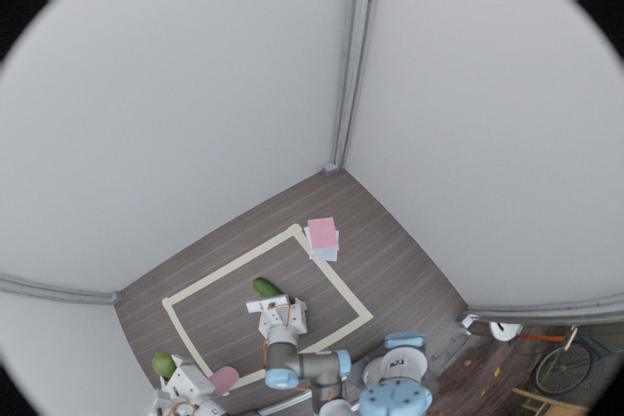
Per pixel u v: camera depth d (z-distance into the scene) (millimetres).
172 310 505
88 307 356
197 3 116
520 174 210
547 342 822
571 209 139
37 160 105
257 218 652
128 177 277
